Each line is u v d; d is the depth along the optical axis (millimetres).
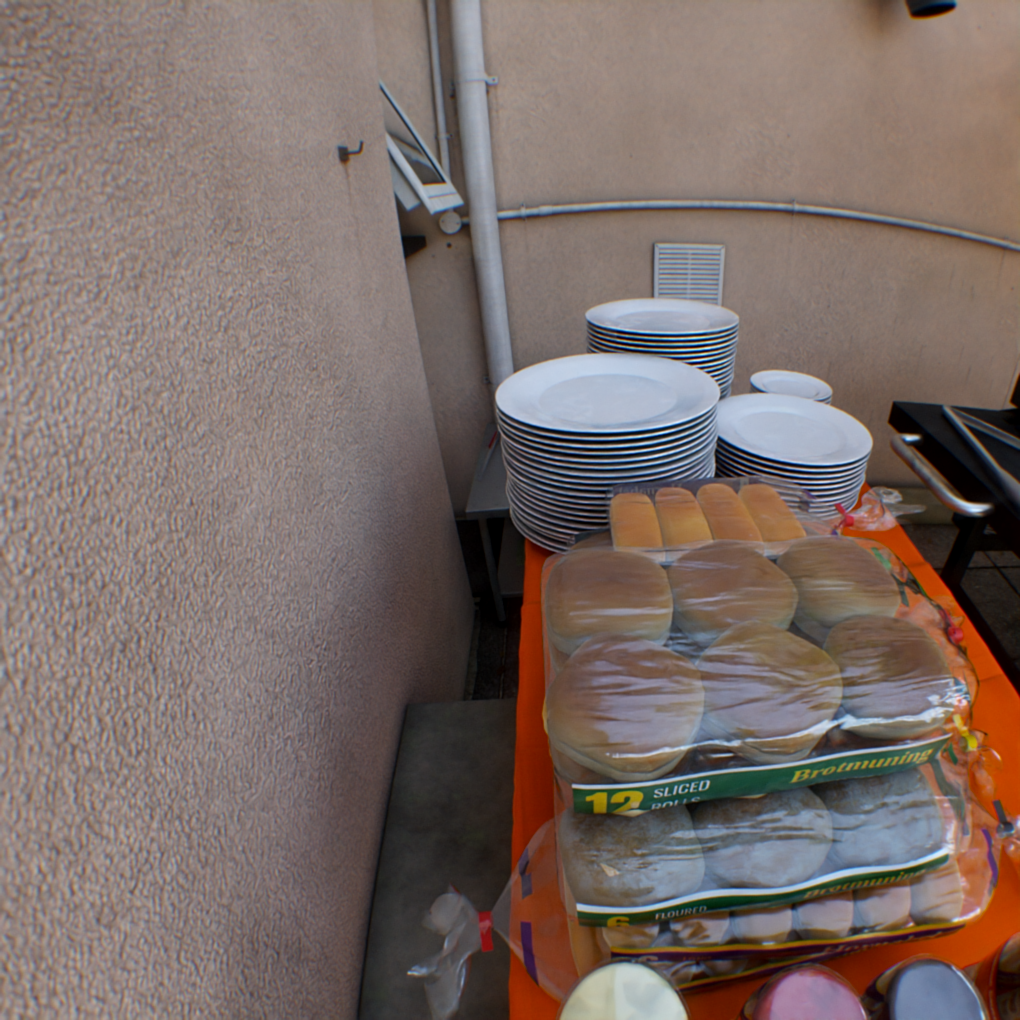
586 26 1037
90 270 262
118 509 330
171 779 376
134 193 283
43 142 176
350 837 713
